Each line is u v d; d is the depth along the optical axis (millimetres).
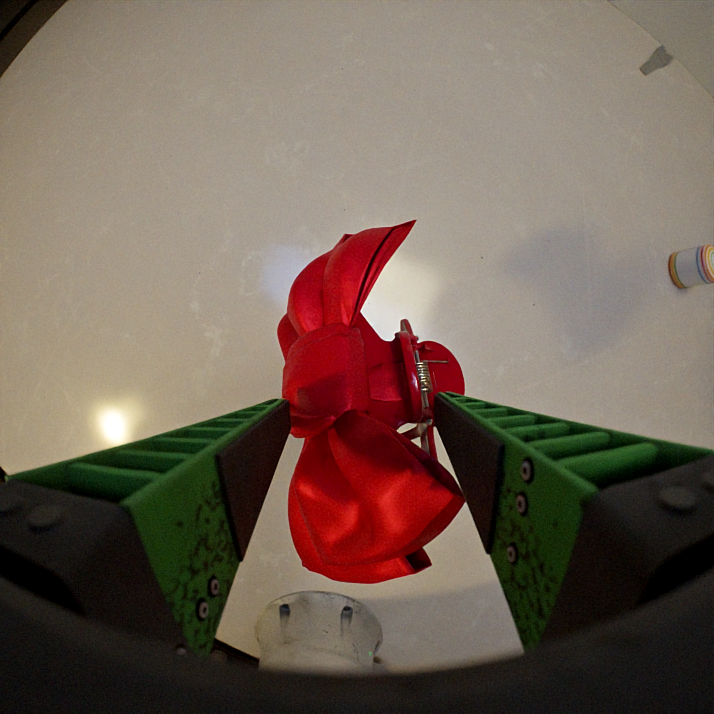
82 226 342
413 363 113
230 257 349
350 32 347
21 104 329
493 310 359
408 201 354
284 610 347
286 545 357
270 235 350
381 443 91
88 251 343
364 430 96
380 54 349
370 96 350
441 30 351
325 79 348
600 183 361
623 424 368
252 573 356
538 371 362
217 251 349
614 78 360
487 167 356
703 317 371
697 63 331
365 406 106
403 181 354
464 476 73
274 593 357
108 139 340
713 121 370
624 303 365
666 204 366
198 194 347
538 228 359
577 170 360
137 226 345
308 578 358
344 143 351
